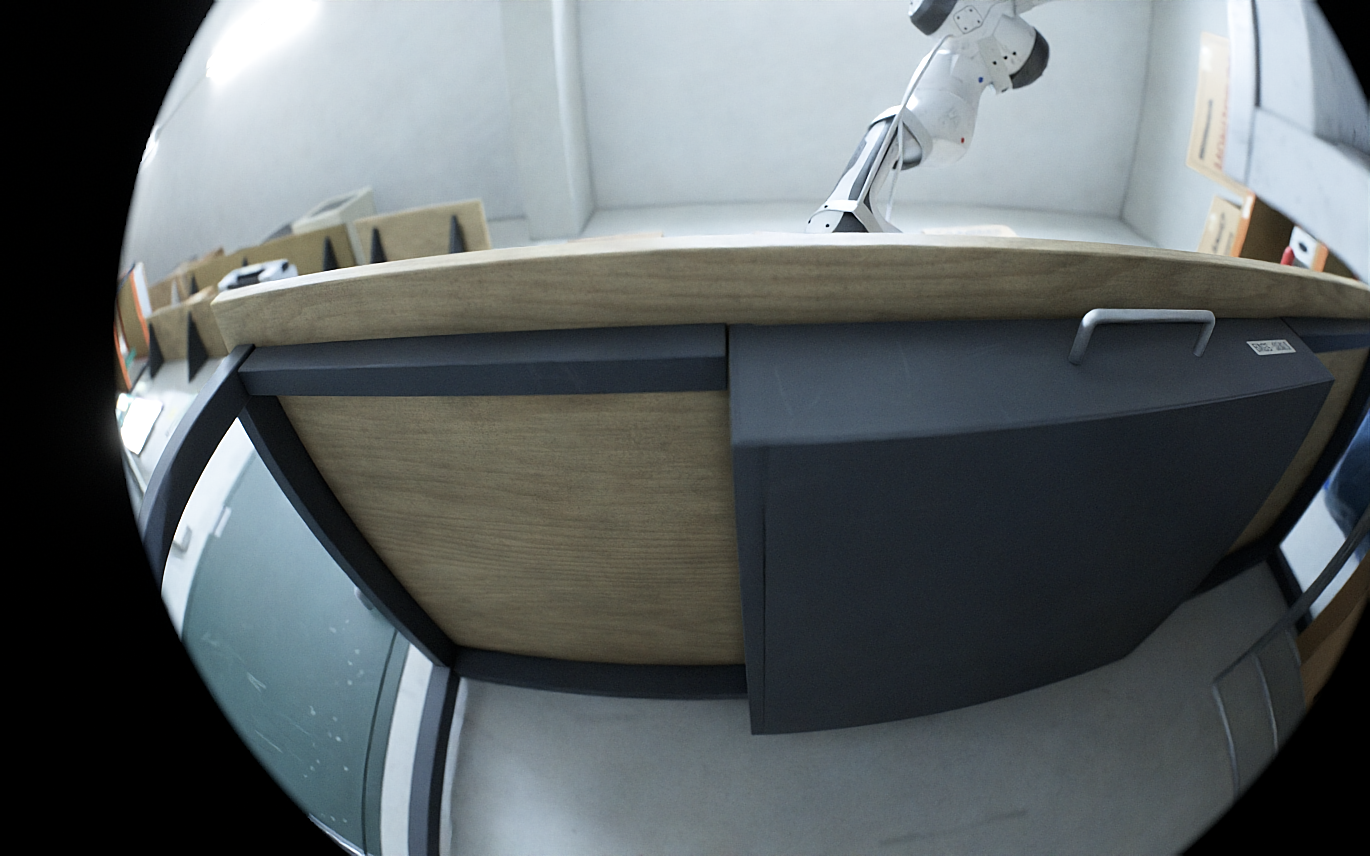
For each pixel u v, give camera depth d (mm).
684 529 505
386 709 593
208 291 1378
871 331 364
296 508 412
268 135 1872
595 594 576
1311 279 380
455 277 338
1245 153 140
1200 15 1511
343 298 336
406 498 471
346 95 1888
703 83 2127
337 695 577
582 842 485
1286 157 116
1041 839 452
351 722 543
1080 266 363
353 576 486
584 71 2044
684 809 553
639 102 2152
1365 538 457
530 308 357
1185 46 1706
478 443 428
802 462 287
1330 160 90
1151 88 2069
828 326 369
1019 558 372
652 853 486
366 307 343
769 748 642
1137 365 331
